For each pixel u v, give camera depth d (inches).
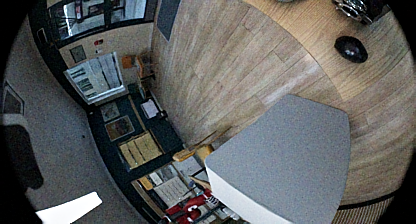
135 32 83.13
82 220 17.75
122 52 93.16
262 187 12.14
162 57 97.26
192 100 86.92
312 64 26.18
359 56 2.95
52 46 31.77
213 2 38.91
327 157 13.13
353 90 4.71
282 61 32.93
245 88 48.84
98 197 50.99
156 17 78.34
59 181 23.55
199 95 77.22
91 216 27.62
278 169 14.04
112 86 129.53
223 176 14.52
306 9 4.80
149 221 88.31
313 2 4.09
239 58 44.59
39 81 29.23
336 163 11.47
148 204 101.10
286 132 20.43
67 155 46.29
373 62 2.74
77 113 93.66
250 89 47.18
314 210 7.00
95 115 122.90
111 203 62.41
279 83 36.97
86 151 80.53
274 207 9.31
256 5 7.23
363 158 17.23
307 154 14.96
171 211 38.07
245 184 12.99
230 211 36.96
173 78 96.34
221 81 57.55
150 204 95.51
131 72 125.34
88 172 63.15
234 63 47.44
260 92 44.24
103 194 62.11
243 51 41.83
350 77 4.64
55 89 53.74
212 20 44.46
